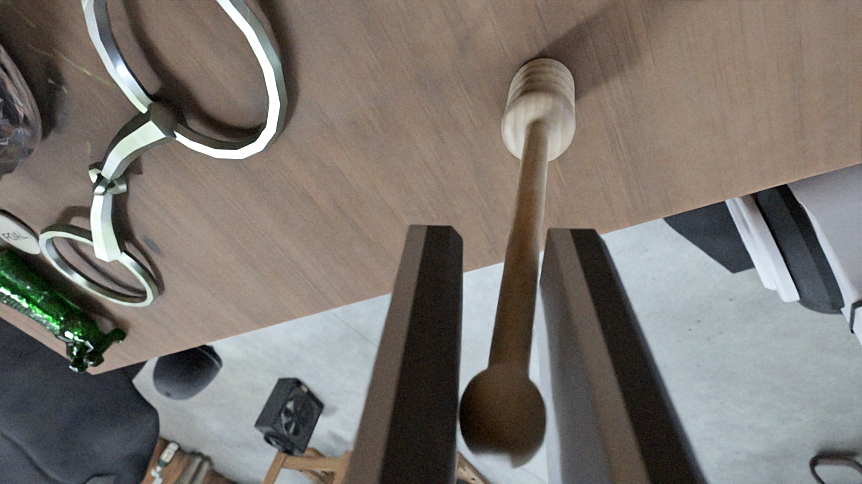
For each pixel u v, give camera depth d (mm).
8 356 894
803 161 122
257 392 2744
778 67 109
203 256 242
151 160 200
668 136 127
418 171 161
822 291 389
